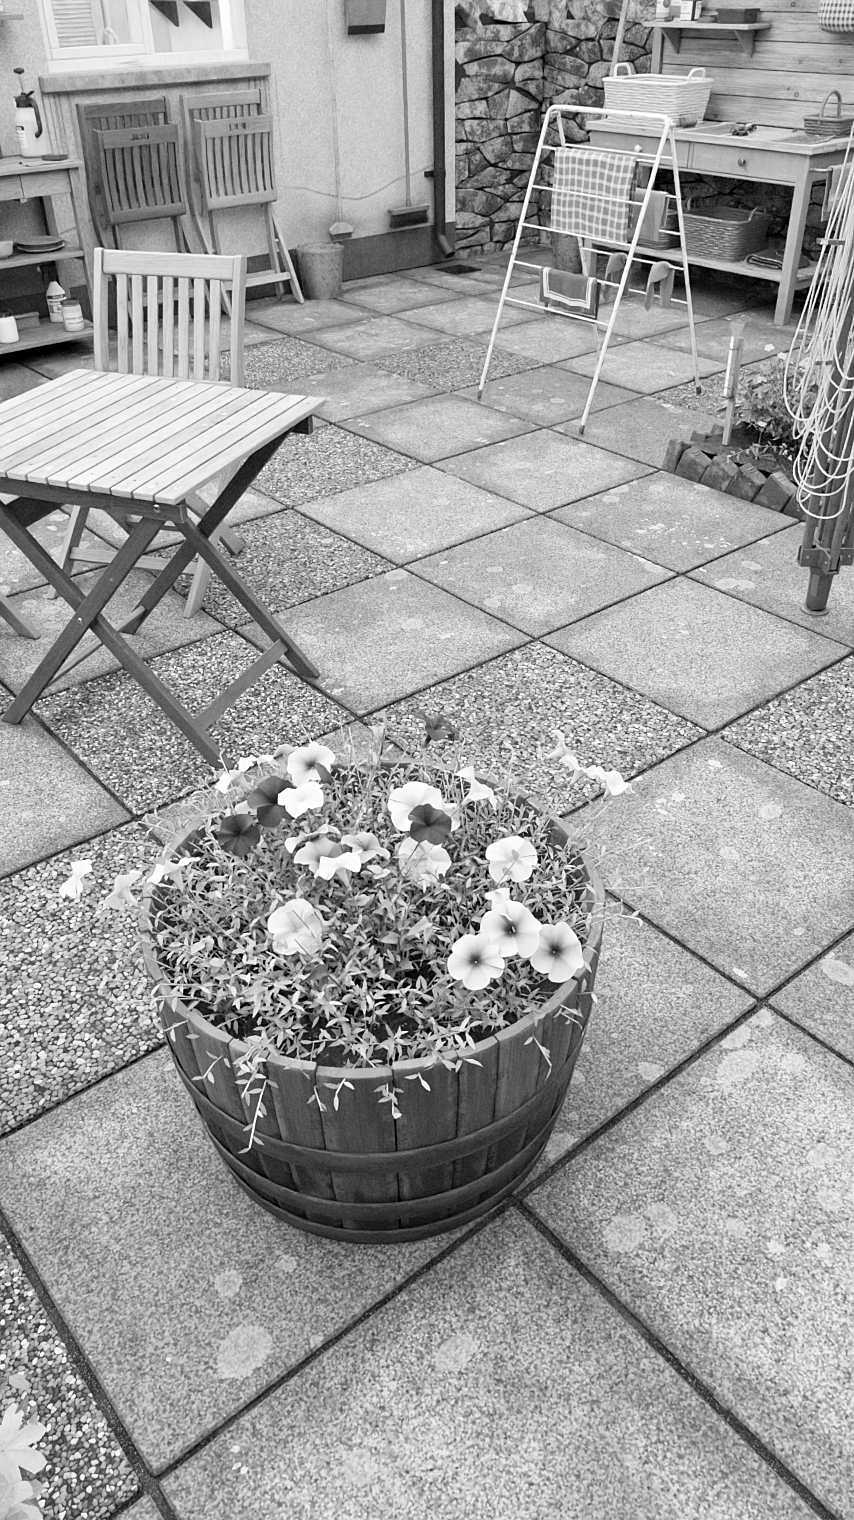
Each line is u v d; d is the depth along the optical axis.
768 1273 1.580
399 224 6.506
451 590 3.312
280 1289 1.571
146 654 3.027
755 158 5.382
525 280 6.503
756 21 5.600
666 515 3.733
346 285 6.463
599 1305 1.544
